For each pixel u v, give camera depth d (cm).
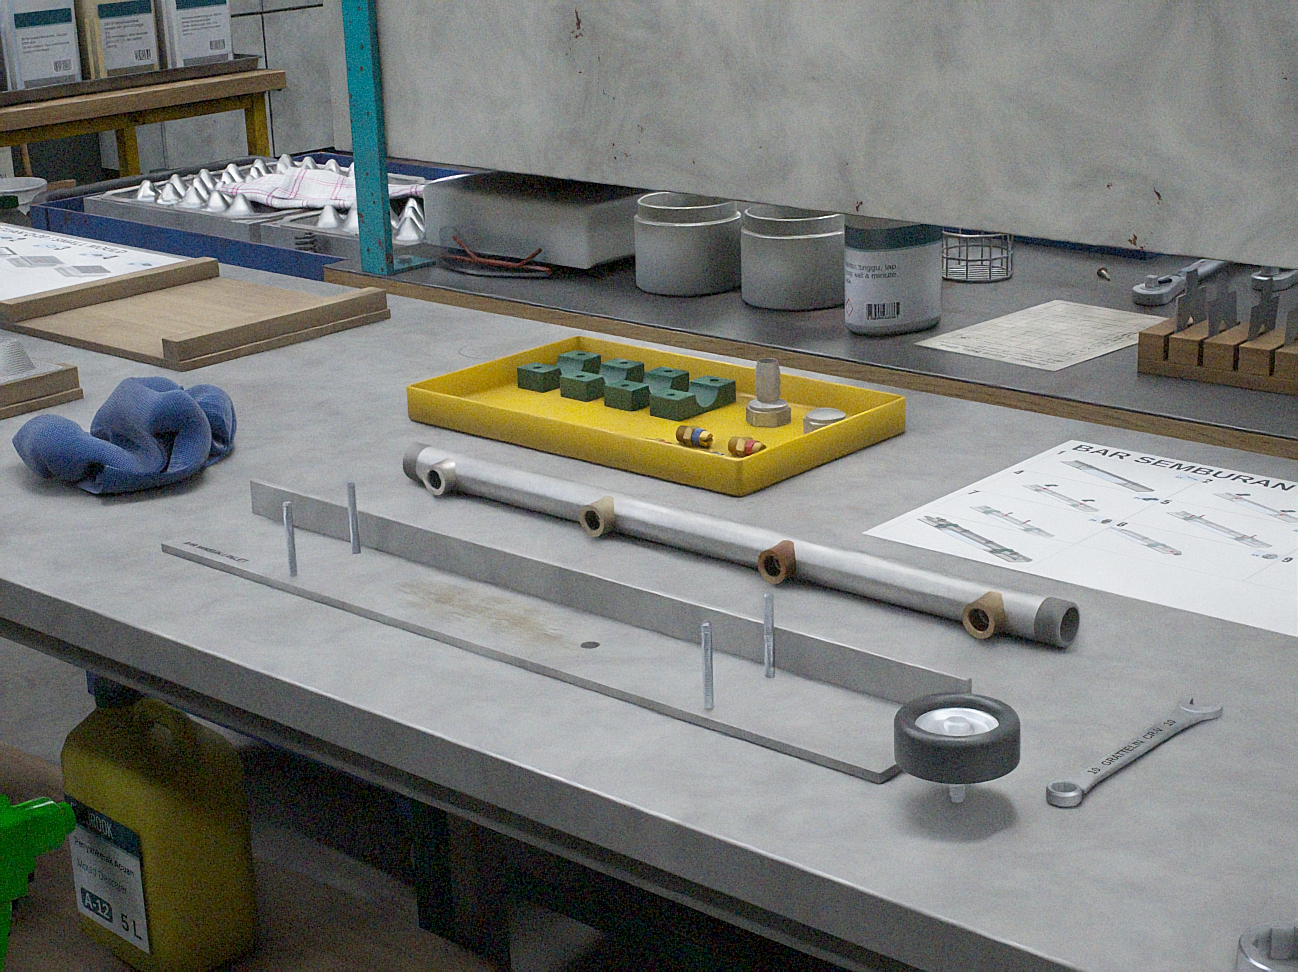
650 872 113.4
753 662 122.9
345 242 265.1
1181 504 148.3
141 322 205.1
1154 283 202.8
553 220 221.2
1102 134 167.8
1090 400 173.3
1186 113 162.8
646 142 198.6
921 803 106.9
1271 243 161.0
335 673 124.9
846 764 110.3
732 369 176.4
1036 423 167.7
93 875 222.2
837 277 205.1
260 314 198.7
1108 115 167.1
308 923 229.4
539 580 133.4
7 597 142.4
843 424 160.1
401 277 224.5
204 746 217.7
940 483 154.5
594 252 219.6
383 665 125.8
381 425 172.9
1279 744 112.1
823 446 158.7
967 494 151.8
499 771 113.9
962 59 174.4
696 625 125.5
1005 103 172.8
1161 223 166.4
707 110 192.9
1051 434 164.9
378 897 279.9
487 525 148.9
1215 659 122.9
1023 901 97.5
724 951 223.9
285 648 128.8
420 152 218.6
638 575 138.7
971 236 212.4
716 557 140.5
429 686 122.7
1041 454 160.0
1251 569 136.1
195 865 216.1
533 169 208.8
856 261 193.0
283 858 290.9
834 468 158.6
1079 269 218.0
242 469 162.9
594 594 130.5
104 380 188.8
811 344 193.0
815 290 204.2
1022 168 173.3
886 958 103.9
